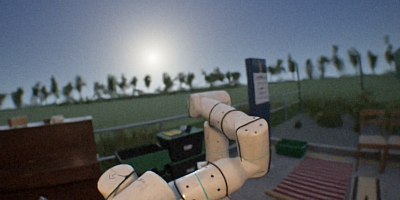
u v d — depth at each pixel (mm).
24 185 929
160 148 2179
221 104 660
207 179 400
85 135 1507
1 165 953
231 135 531
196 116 786
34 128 1213
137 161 1776
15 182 882
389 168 1283
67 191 1340
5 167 961
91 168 1310
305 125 4400
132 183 309
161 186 299
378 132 2455
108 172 367
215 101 704
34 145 1197
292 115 5739
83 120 1488
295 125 4368
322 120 4054
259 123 443
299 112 6007
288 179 2007
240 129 446
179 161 2141
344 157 2094
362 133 2728
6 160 986
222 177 400
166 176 1992
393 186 968
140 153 2202
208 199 381
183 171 2166
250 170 439
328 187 1547
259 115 2307
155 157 1900
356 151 1961
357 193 1116
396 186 936
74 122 1435
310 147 2724
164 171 2028
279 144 3073
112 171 367
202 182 396
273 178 2140
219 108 634
